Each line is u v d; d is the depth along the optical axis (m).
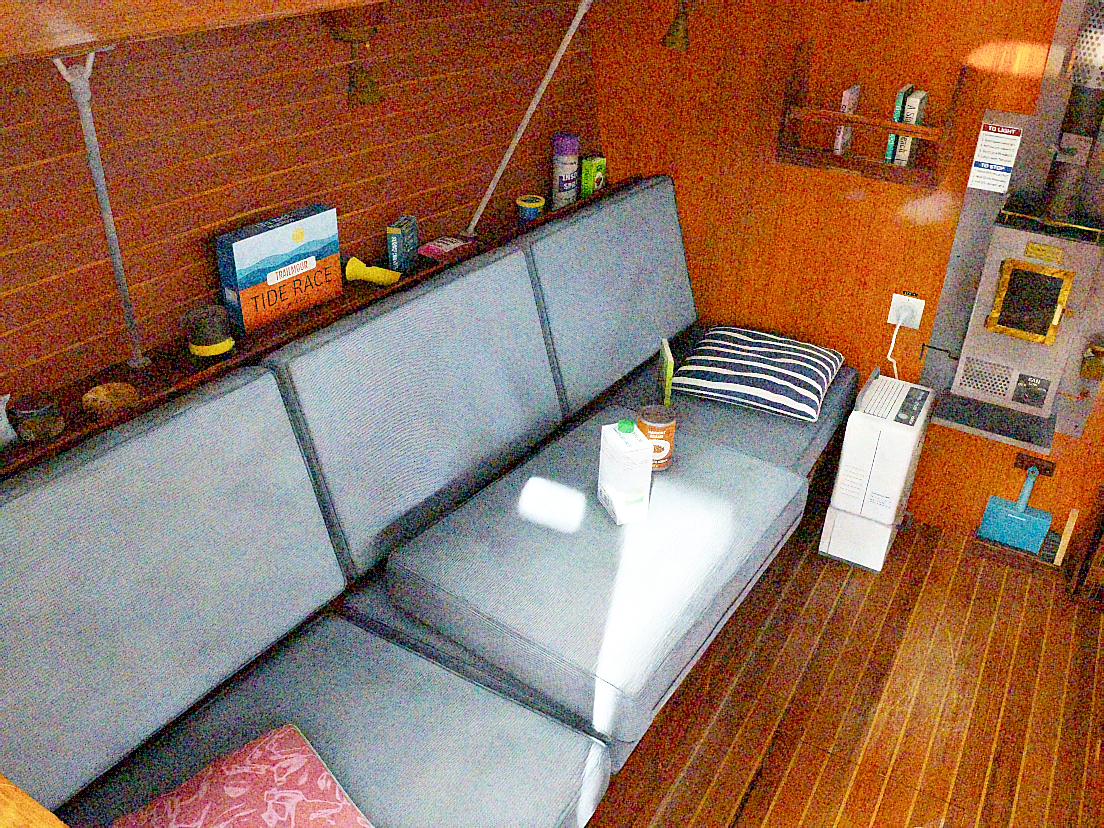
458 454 1.907
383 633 1.646
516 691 1.528
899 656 2.198
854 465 2.346
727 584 1.580
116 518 1.319
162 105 1.649
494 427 1.999
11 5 0.877
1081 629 2.289
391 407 1.747
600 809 1.454
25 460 1.318
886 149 2.279
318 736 1.408
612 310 2.345
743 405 2.312
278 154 1.872
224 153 1.777
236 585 1.488
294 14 1.231
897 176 2.140
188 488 1.411
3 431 1.387
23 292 1.505
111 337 1.652
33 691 1.232
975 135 2.161
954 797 1.854
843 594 2.387
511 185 2.417
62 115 1.503
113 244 1.332
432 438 1.839
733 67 2.385
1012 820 1.807
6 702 1.203
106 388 1.541
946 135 2.047
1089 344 2.214
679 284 2.617
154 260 1.695
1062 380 2.283
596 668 1.404
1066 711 2.055
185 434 1.411
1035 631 2.280
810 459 2.224
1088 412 2.283
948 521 2.621
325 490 1.653
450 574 1.577
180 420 1.408
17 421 1.490
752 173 2.482
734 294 2.663
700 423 2.262
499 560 1.600
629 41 2.497
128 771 1.349
